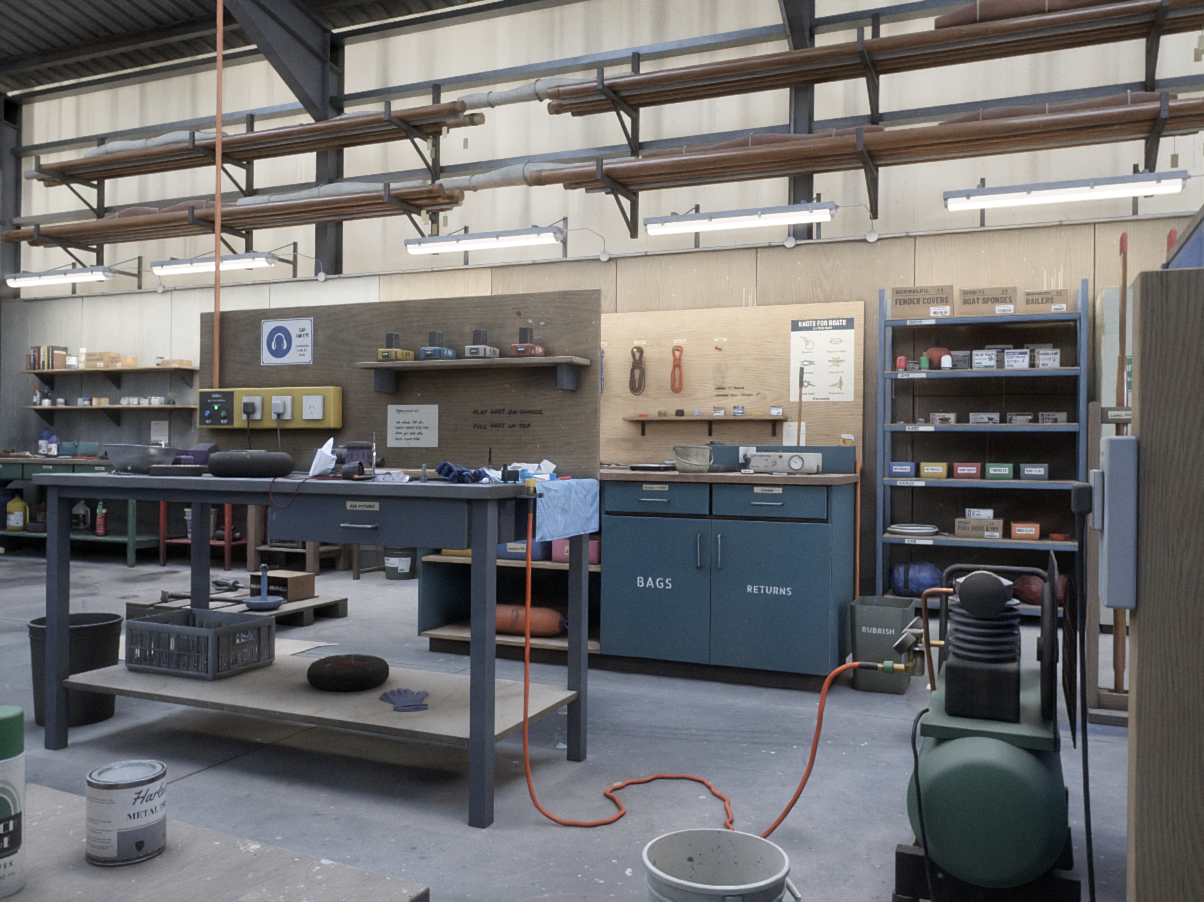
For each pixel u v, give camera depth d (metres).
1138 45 6.076
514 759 3.160
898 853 1.990
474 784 2.587
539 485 2.782
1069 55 6.226
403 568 7.472
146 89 9.309
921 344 6.345
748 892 1.671
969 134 5.768
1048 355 5.764
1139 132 5.647
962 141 5.883
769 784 2.947
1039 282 6.075
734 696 4.008
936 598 5.986
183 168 8.703
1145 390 1.360
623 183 6.868
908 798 1.929
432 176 7.818
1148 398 1.358
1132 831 1.375
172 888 1.095
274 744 3.293
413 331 3.457
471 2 7.981
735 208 7.068
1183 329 1.342
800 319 6.629
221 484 2.884
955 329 6.265
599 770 3.060
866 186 6.716
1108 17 5.528
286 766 3.067
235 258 7.950
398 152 8.198
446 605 5.018
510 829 2.575
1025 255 6.107
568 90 6.796
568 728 3.153
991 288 5.818
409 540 2.654
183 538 8.391
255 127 8.798
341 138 7.815
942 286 5.931
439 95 7.830
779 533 4.098
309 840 2.489
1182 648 1.341
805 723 3.618
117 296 9.130
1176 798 1.343
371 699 3.014
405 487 2.634
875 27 6.485
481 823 2.579
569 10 7.590
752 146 6.275
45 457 8.854
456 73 7.993
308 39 8.067
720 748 3.301
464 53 7.965
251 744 3.291
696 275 6.939
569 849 2.450
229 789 2.855
